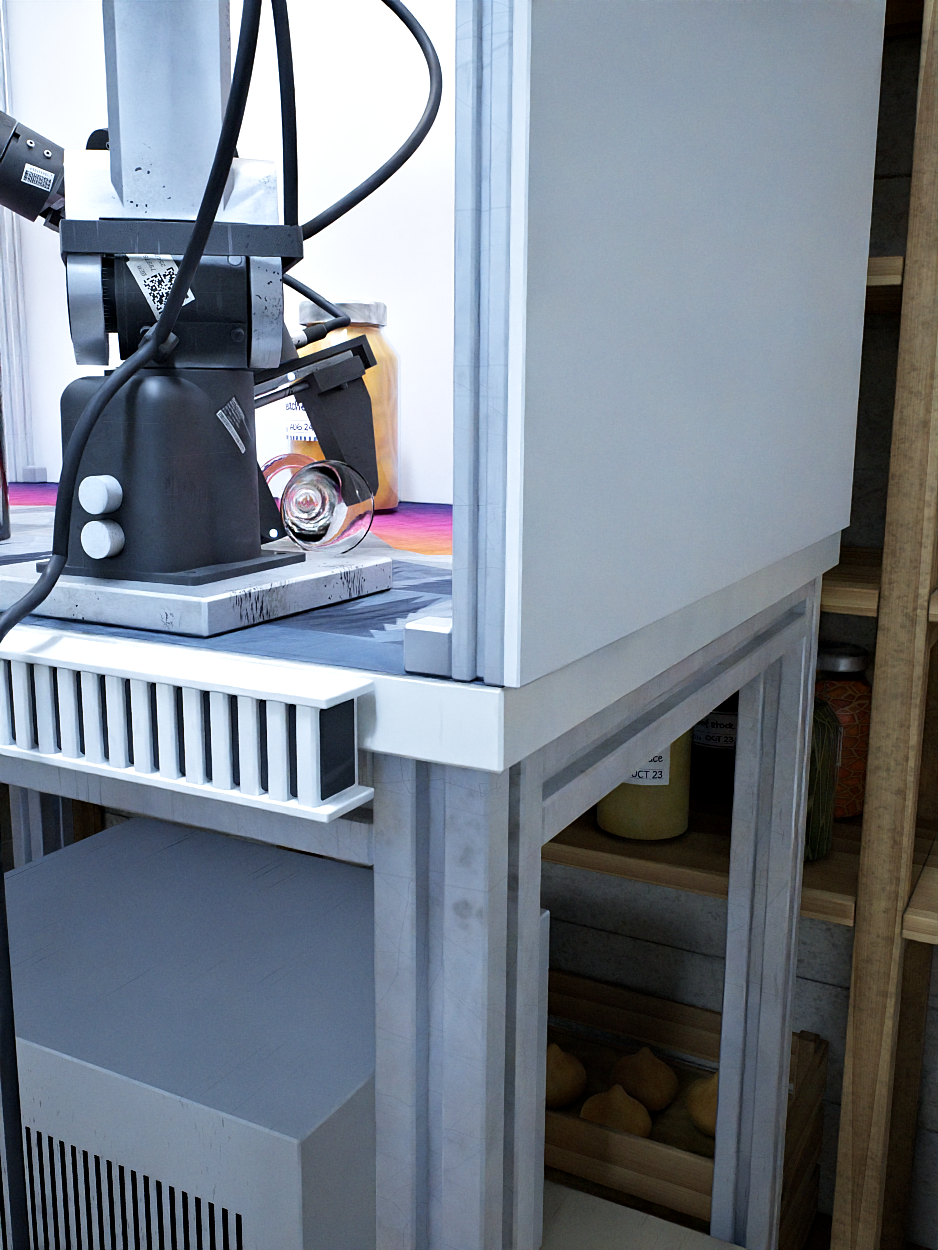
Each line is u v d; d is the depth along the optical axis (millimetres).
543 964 929
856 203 811
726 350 565
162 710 425
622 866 1095
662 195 465
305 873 998
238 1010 774
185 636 472
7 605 516
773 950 932
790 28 613
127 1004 781
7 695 466
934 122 871
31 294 1275
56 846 1359
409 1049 448
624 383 448
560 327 390
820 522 806
